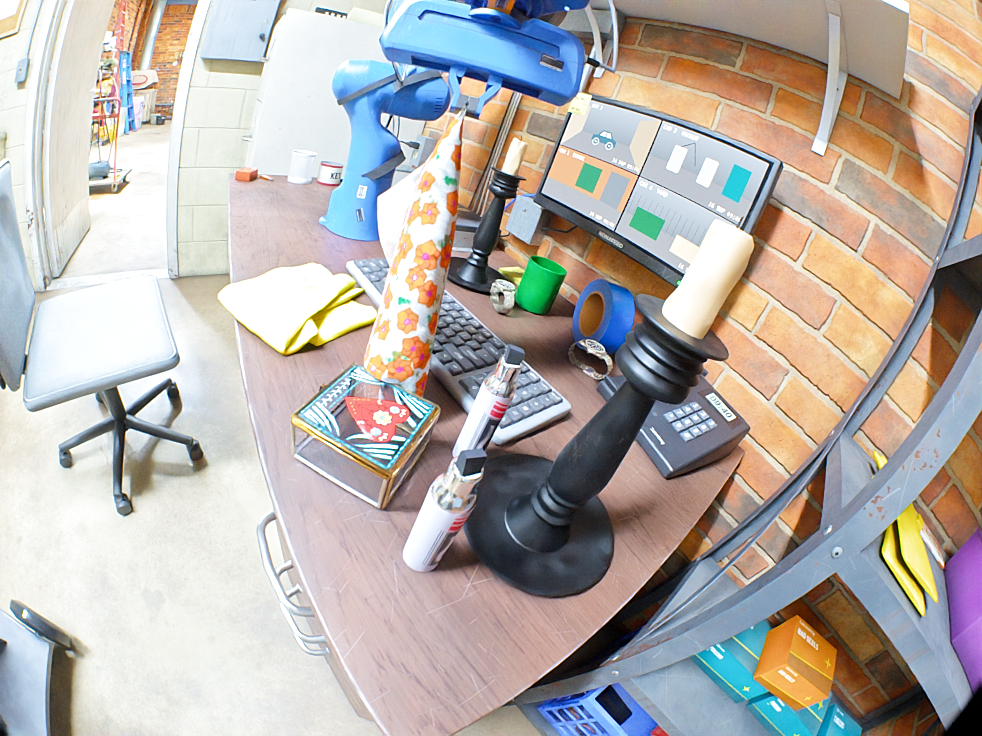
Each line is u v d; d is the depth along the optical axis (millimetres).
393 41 272
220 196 1534
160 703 329
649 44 592
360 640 198
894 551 162
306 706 504
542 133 875
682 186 547
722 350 202
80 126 1112
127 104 4258
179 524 738
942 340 253
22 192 740
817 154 397
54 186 971
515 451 410
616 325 599
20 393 666
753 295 542
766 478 527
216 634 557
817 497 441
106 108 3622
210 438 1006
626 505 384
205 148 1341
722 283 184
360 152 687
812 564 208
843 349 413
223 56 1065
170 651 456
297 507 270
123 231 1776
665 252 593
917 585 120
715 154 487
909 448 152
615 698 586
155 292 805
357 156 693
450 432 404
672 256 583
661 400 212
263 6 1006
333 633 196
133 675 344
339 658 182
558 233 881
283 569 432
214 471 923
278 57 850
